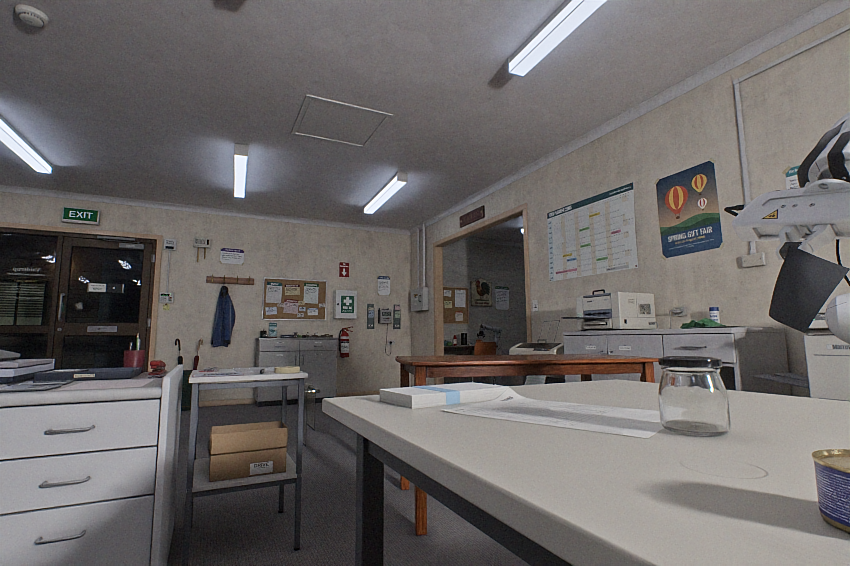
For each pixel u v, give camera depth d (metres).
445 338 7.372
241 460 1.778
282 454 1.848
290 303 6.317
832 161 0.581
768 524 0.264
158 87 3.110
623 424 0.567
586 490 0.324
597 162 3.793
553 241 4.234
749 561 0.220
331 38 2.616
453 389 0.792
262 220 6.290
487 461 0.402
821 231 0.545
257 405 5.727
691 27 2.542
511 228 7.163
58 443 1.230
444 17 2.451
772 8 2.399
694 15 2.448
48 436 1.223
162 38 2.606
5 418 1.188
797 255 0.549
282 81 3.048
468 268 7.730
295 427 4.303
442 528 1.989
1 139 3.666
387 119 3.560
